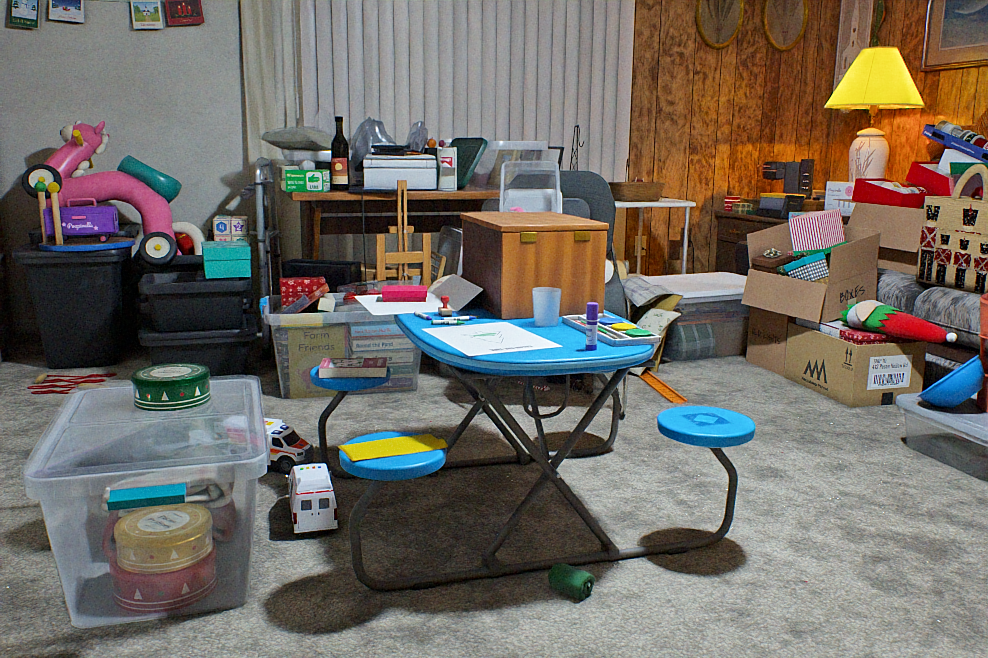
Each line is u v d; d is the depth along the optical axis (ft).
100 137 12.519
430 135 14.546
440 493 7.693
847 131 16.592
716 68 16.134
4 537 6.766
